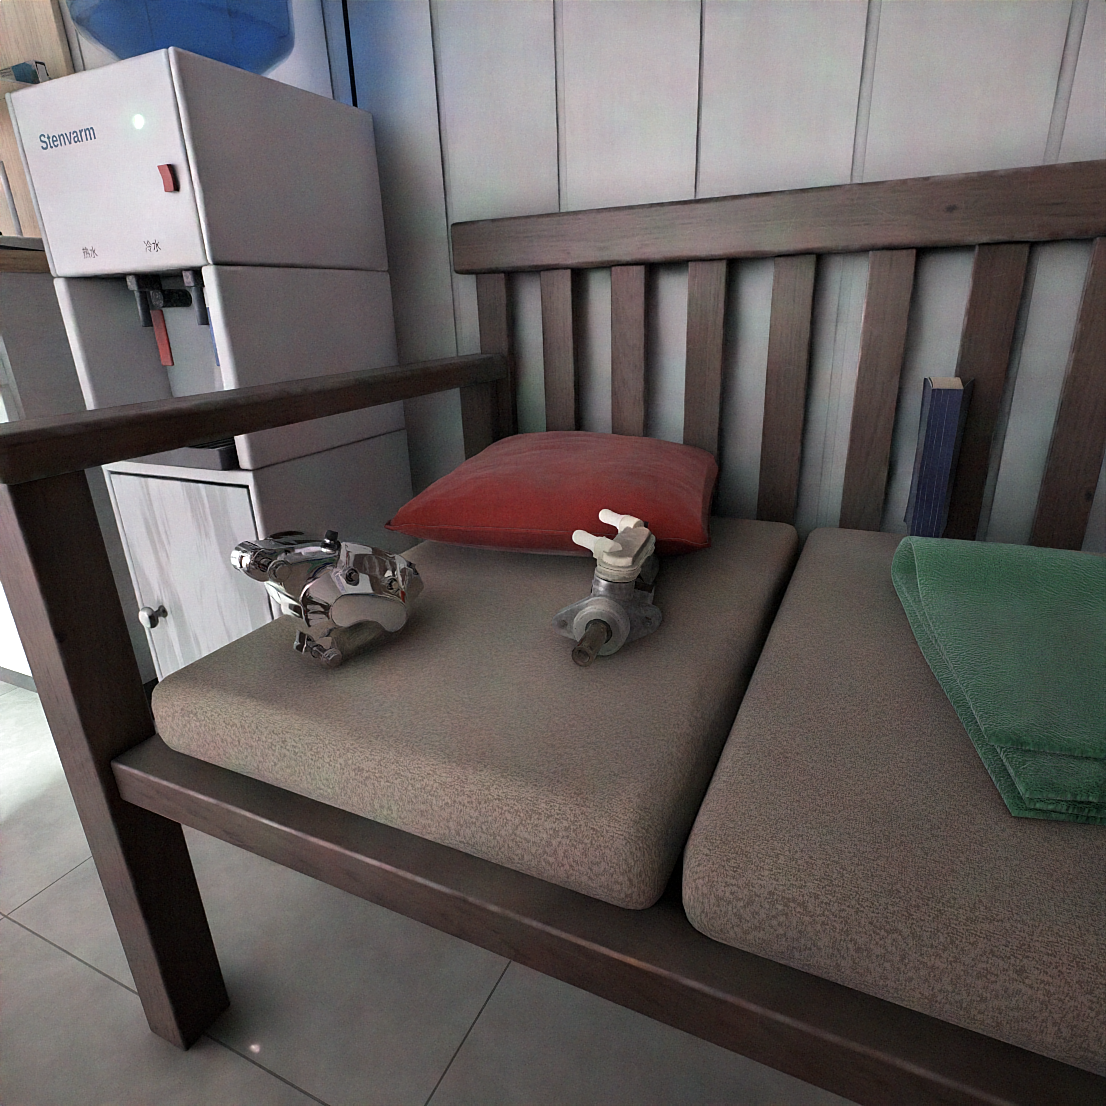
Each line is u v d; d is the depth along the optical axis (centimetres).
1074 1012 30.2
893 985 33.8
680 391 98.1
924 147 77.4
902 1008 35.2
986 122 74.4
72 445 50.1
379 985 74.4
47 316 100.8
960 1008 32.6
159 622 106.3
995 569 60.9
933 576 61.4
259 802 51.8
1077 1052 30.8
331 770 47.8
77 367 94.8
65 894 87.7
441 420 117.2
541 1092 63.7
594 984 40.2
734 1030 36.6
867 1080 33.8
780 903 35.3
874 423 85.3
